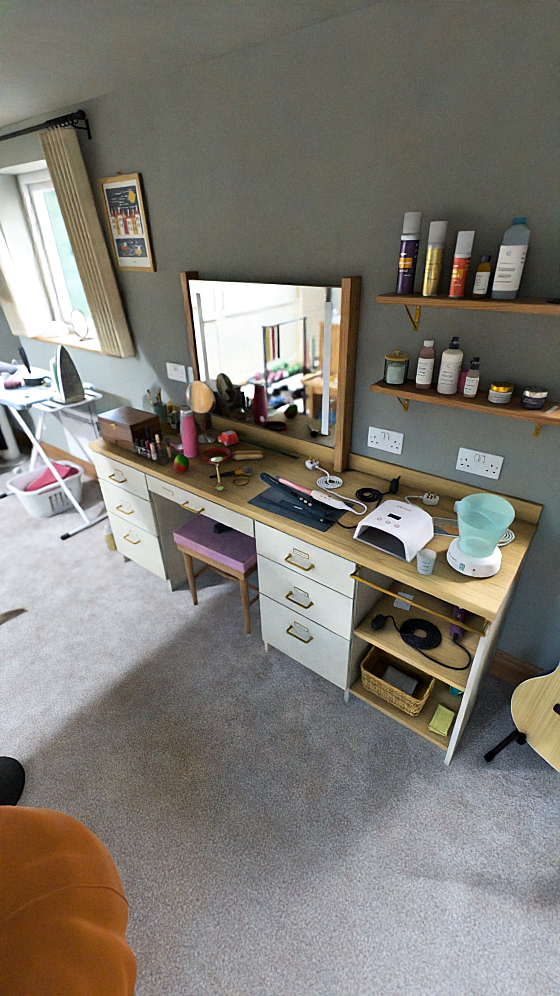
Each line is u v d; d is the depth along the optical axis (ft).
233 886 4.185
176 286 6.795
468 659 4.721
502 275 3.851
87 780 5.032
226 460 6.359
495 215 3.998
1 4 3.773
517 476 4.836
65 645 6.714
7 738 5.481
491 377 4.580
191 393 6.790
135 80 5.612
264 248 5.582
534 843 4.427
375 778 4.977
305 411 5.984
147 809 4.762
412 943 3.828
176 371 7.592
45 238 9.541
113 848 4.467
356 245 4.865
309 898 4.098
